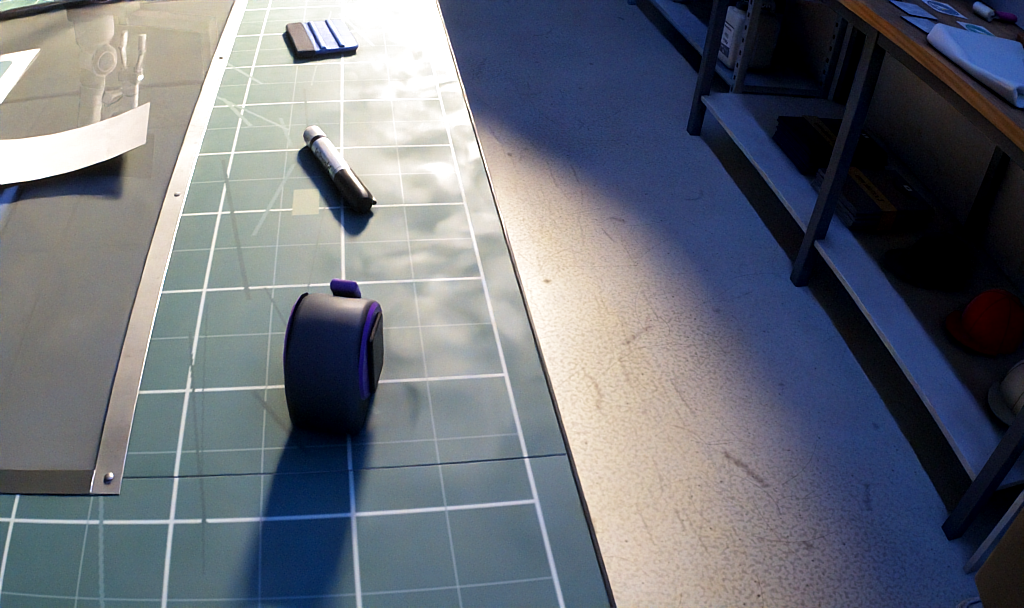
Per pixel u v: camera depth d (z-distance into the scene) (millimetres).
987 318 1739
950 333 1762
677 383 1826
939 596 1400
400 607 383
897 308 1850
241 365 502
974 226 2121
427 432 474
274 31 941
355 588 389
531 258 2149
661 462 1642
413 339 535
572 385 1796
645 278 2122
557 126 2754
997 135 1332
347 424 452
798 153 2335
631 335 1942
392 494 437
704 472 1628
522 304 572
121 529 398
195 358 503
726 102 2668
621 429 1706
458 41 3300
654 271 2150
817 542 1502
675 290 2093
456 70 875
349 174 653
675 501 1566
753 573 1442
